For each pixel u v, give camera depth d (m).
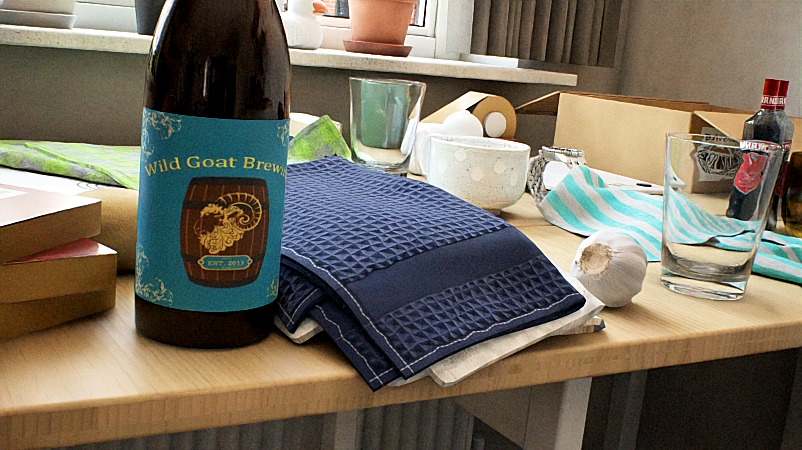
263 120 0.425
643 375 1.560
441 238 0.499
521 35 1.437
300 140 1.071
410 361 0.430
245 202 0.428
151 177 0.427
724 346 0.564
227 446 1.298
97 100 1.223
